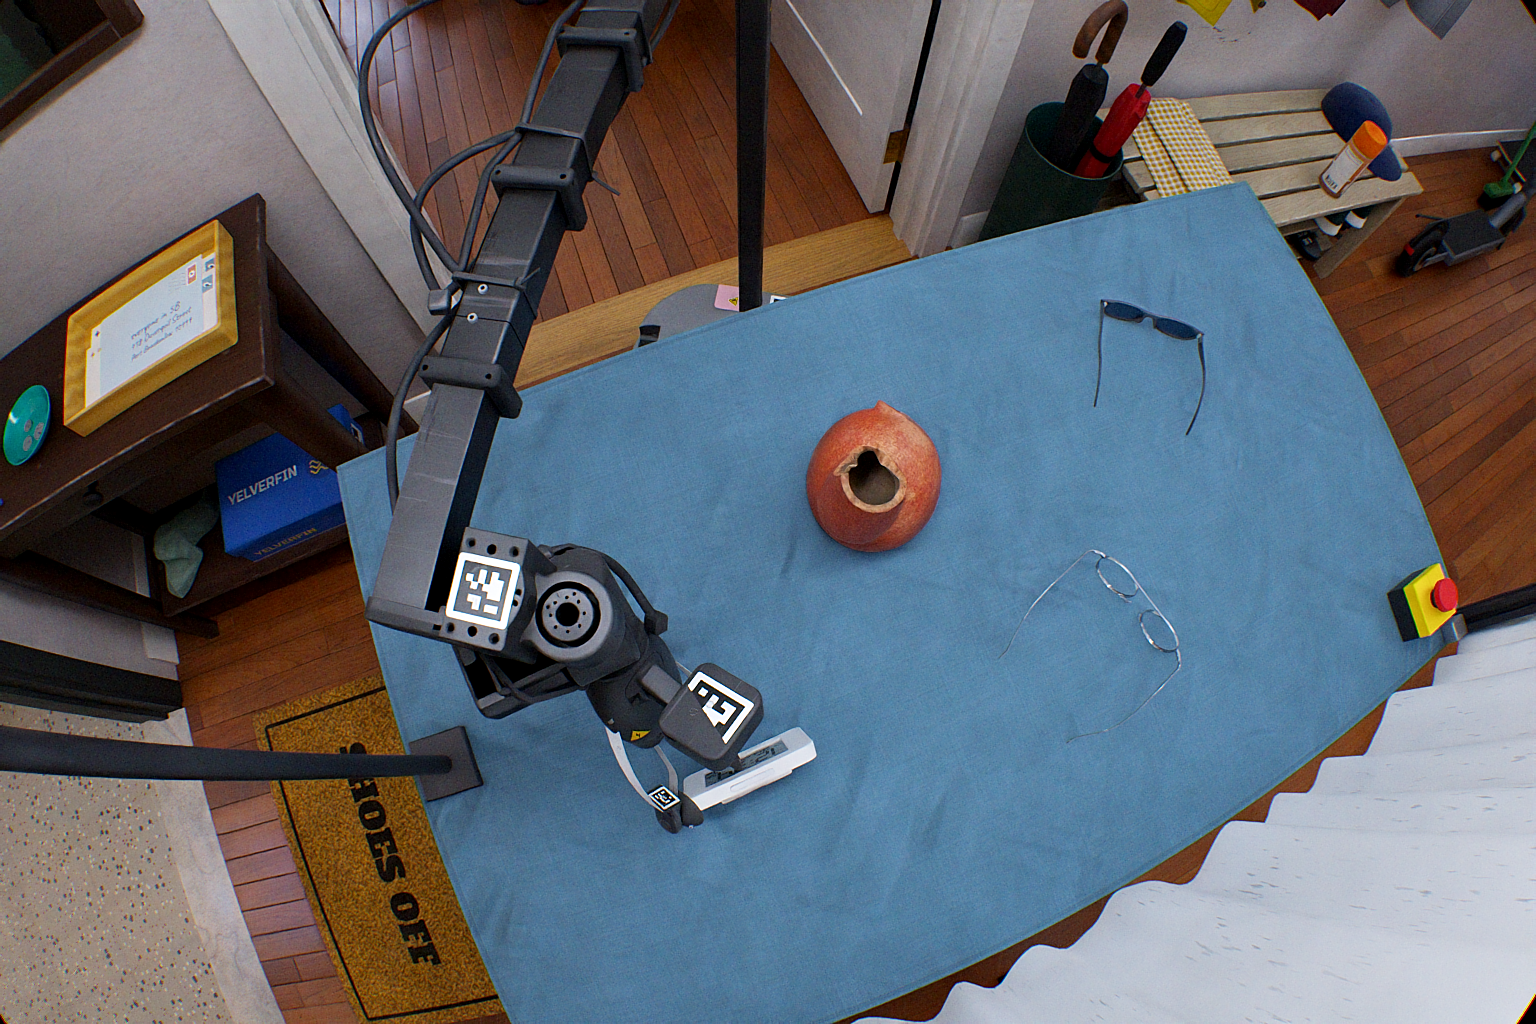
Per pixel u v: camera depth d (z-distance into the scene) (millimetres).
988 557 769
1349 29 1215
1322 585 764
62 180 621
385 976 1255
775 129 1813
